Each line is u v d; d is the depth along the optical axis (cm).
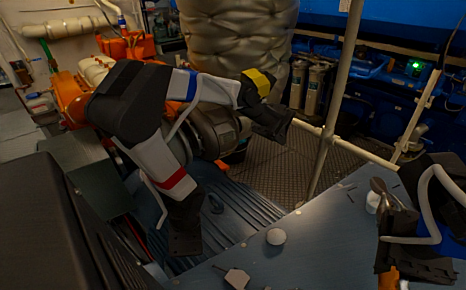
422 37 127.3
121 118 28.7
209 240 76.6
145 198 101.3
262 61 82.2
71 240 11.5
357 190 66.2
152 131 33.4
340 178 184.0
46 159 17.2
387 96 191.4
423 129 172.9
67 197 15.8
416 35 128.5
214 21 71.3
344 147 110.5
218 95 44.6
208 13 71.2
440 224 21.6
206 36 76.2
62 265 10.1
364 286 43.4
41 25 179.5
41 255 10.5
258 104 56.9
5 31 176.6
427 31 120.3
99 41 173.2
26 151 225.1
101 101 31.7
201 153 100.4
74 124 103.5
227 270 48.1
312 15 169.5
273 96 95.9
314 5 161.7
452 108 166.3
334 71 232.3
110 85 32.0
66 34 190.4
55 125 241.8
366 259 48.4
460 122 151.0
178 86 36.1
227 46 76.6
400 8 122.3
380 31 144.5
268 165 200.1
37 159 17.1
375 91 197.9
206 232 78.9
